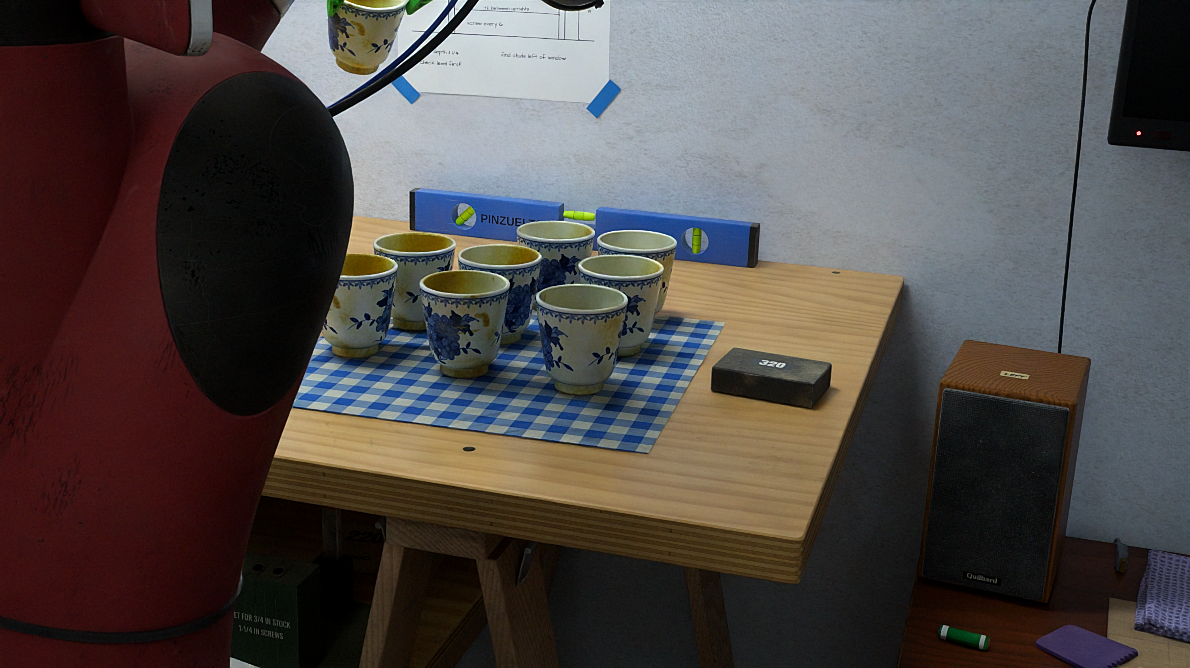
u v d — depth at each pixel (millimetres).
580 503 1118
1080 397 1535
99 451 553
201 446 564
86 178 550
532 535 1137
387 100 1894
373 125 1910
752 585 1945
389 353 1427
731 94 1762
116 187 564
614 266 1471
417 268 1457
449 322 1334
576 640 2049
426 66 1863
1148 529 1769
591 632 2039
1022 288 1728
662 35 1765
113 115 559
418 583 1294
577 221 1867
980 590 1603
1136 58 1539
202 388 559
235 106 591
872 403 1823
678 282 1701
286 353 582
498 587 1202
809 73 1727
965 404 1531
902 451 1830
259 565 1428
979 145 1695
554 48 1807
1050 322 1730
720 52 1751
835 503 1877
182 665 599
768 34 1728
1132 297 1695
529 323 1532
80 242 554
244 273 564
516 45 1820
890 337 1792
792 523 1097
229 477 579
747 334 1526
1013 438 1521
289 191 580
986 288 1741
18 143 532
